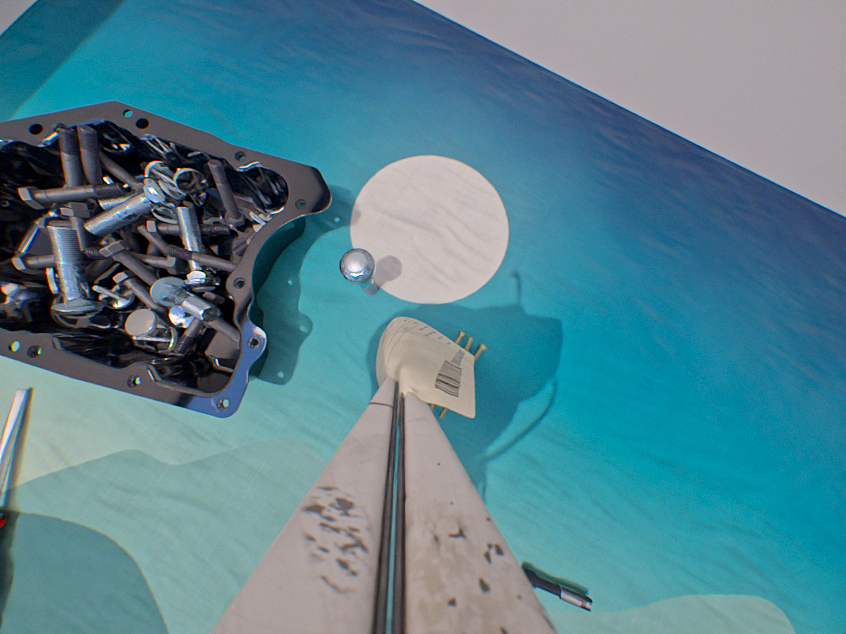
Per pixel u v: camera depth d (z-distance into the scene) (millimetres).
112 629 262
